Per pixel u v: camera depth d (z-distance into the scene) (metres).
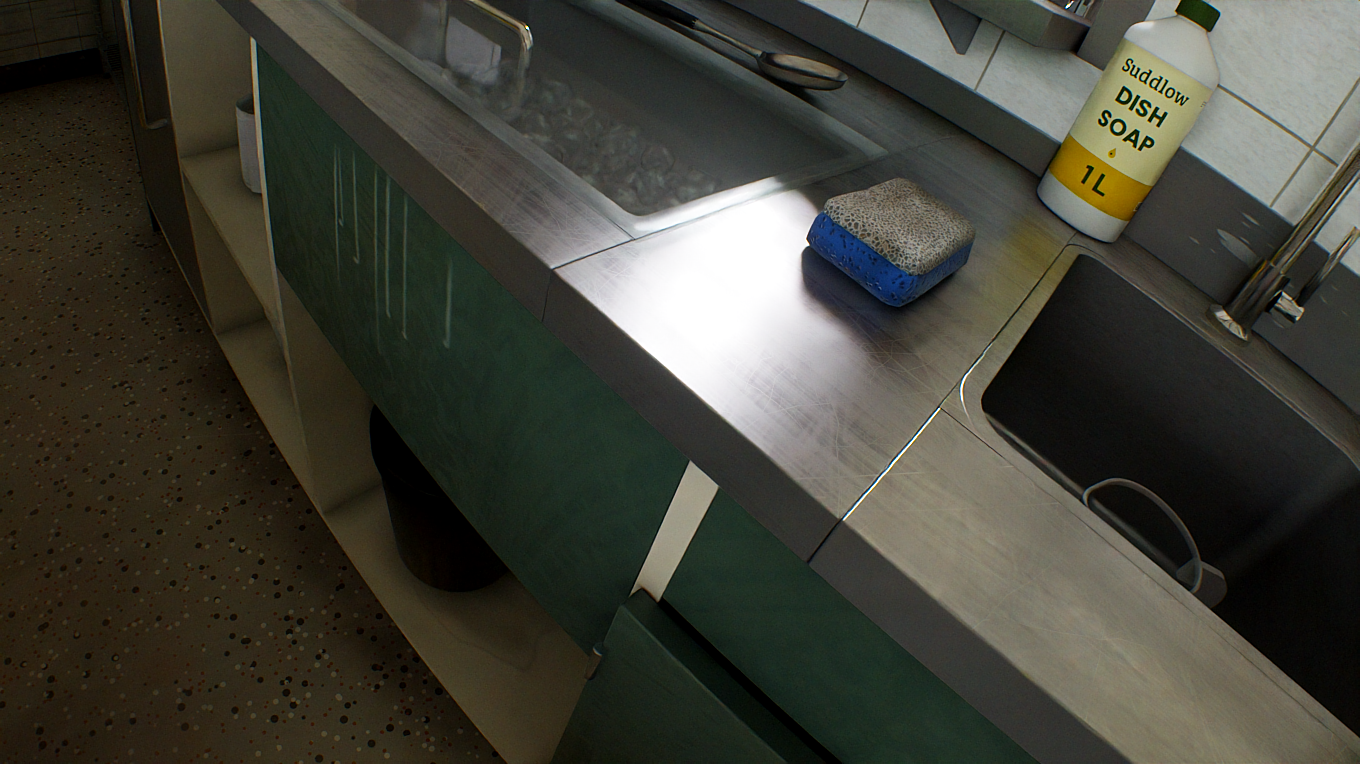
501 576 0.964
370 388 0.545
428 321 0.416
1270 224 0.475
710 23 0.652
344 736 0.815
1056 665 0.192
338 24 0.408
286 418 1.042
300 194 0.511
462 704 0.808
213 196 0.832
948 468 0.250
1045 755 0.191
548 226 0.292
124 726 0.700
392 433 0.869
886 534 0.216
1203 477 0.484
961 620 0.198
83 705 0.693
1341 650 0.297
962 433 0.268
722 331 0.272
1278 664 0.346
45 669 0.701
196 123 0.862
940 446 0.258
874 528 0.217
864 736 0.284
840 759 0.303
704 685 0.324
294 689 0.836
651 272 0.288
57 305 1.152
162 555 0.897
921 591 0.204
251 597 0.910
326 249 0.507
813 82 0.531
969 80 0.627
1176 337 0.467
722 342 0.266
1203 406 0.468
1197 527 0.499
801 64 0.583
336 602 0.957
